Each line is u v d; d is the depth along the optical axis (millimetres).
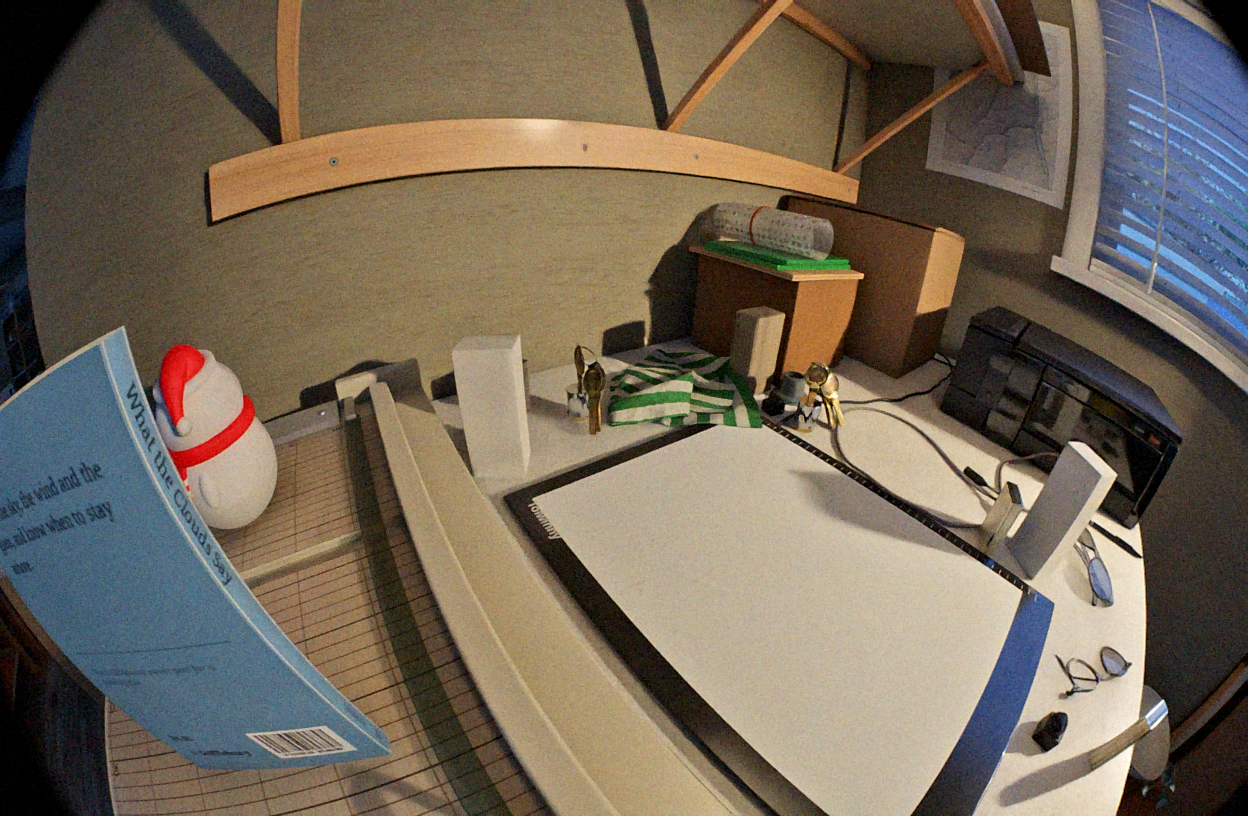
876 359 732
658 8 433
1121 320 501
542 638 211
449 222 453
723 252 618
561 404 553
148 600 56
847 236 696
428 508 259
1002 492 346
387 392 387
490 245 501
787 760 197
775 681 245
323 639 182
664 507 388
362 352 457
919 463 485
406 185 397
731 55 416
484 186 456
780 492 413
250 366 362
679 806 139
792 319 577
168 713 66
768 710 227
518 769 148
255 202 277
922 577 318
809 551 347
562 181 514
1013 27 306
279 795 98
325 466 311
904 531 368
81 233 118
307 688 99
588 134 480
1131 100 275
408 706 164
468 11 313
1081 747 151
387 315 458
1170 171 277
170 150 176
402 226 419
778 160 698
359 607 207
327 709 108
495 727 164
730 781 195
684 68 516
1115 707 164
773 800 176
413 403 410
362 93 304
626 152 526
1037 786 142
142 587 54
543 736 149
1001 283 722
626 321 698
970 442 538
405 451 309
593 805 125
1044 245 605
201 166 218
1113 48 230
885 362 718
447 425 495
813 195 834
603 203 568
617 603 296
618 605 295
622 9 410
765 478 431
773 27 548
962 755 179
